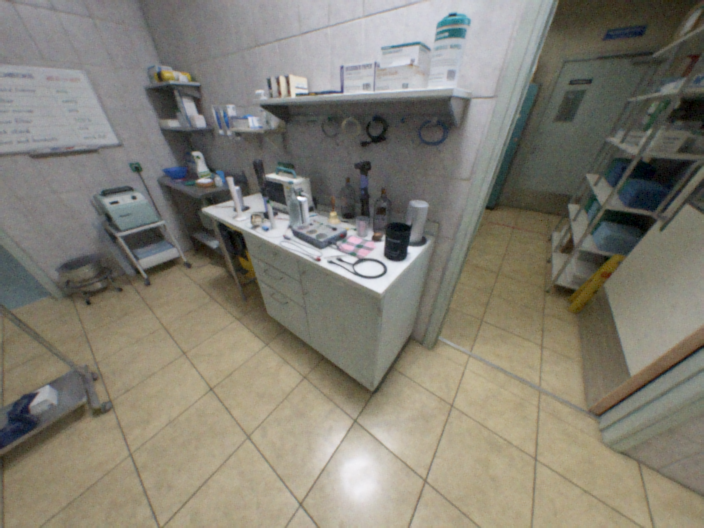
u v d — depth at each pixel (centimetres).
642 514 95.5
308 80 125.3
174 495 101.2
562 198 365.0
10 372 149.9
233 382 144.5
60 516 95.6
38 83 162.8
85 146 188.7
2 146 160.2
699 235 105.4
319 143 140.7
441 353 161.5
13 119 159.9
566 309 197.1
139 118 211.2
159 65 209.5
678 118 191.2
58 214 192.5
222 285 226.5
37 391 119.4
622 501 98.9
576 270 201.6
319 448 115.7
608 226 182.7
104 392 139.1
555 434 120.2
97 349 164.8
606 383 123.8
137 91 204.2
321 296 112.8
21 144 166.0
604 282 174.9
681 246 113.1
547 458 111.7
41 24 156.6
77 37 169.9
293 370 151.2
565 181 353.8
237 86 162.1
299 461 111.4
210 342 170.0
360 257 101.0
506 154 348.6
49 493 101.5
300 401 134.8
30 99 162.5
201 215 267.3
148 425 124.3
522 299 208.0
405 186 119.2
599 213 169.4
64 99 174.0
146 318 190.0
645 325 114.5
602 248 179.0
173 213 259.2
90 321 187.3
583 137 321.3
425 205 102.0
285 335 175.2
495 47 76.4
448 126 94.0
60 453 113.7
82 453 113.8
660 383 100.0
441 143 95.6
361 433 121.1
